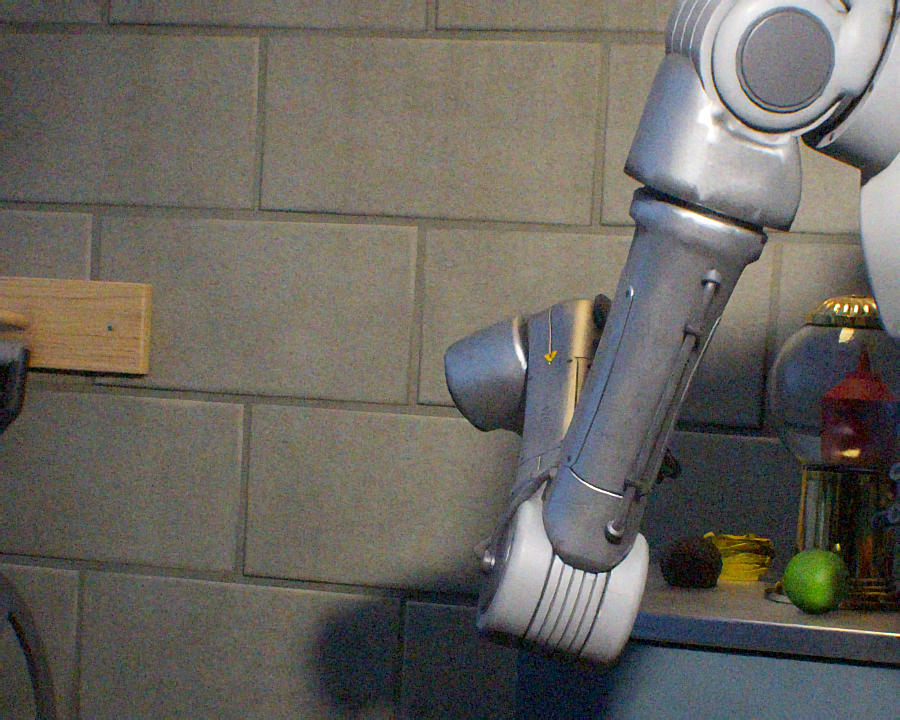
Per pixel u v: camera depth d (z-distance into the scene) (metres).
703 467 2.817
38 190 3.071
